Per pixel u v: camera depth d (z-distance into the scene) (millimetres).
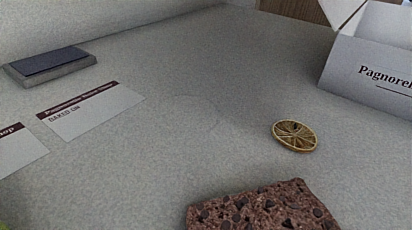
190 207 163
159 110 270
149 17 507
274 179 203
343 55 295
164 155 217
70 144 220
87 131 235
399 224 176
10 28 319
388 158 232
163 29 492
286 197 172
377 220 178
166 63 366
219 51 417
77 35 397
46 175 191
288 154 228
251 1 904
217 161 215
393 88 278
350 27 389
